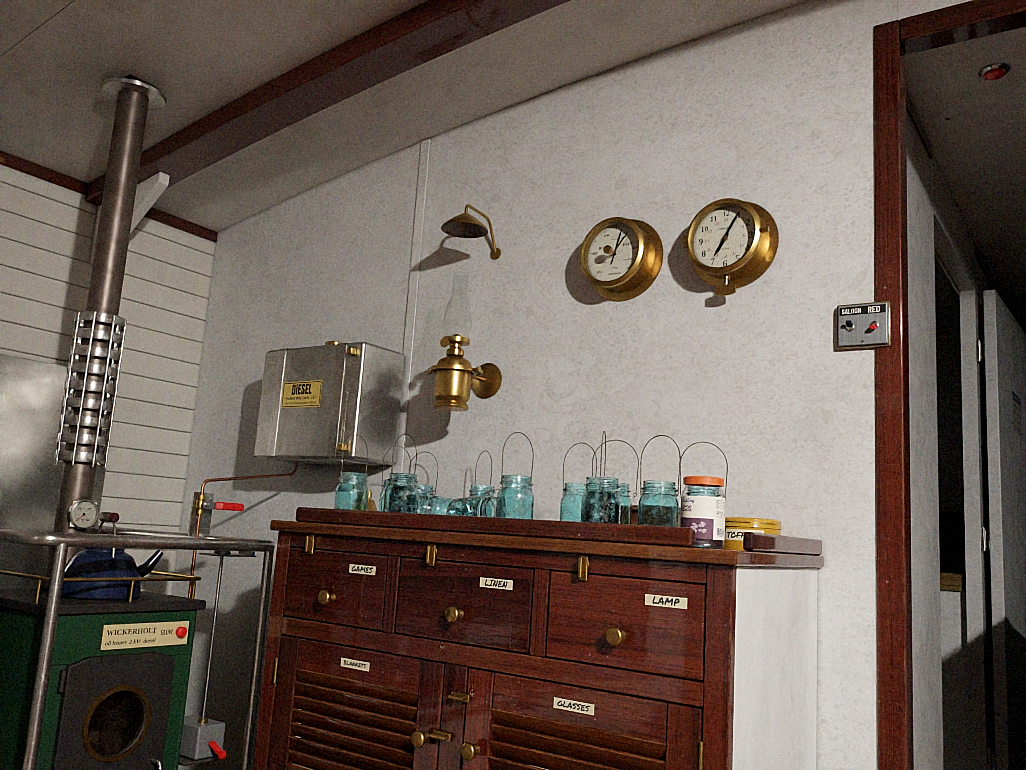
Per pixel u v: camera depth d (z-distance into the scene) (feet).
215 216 9.297
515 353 7.067
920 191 7.722
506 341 7.139
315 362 7.567
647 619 4.465
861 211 5.690
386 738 5.299
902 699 5.049
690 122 6.524
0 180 7.797
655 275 6.450
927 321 7.734
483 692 4.943
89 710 5.605
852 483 5.429
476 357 7.287
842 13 5.999
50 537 5.214
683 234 6.395
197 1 6.118
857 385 5.515
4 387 7.712
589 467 6.500
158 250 9.059
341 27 6.448
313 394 7.509
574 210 6.983
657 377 6.312
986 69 6.885
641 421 6.324
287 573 6.009
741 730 4.273
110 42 6.507
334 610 5.694
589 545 4.671
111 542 5.503
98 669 5.673
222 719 8.259
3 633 5.702
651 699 4.395
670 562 4.449
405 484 5.768
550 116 7.288
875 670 5.173
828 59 5.999
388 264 8.063
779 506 5.659
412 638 5.294
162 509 8.968
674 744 4.274
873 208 5.650
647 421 6.297
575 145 7.089
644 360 6.396
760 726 4.493
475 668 5.024
